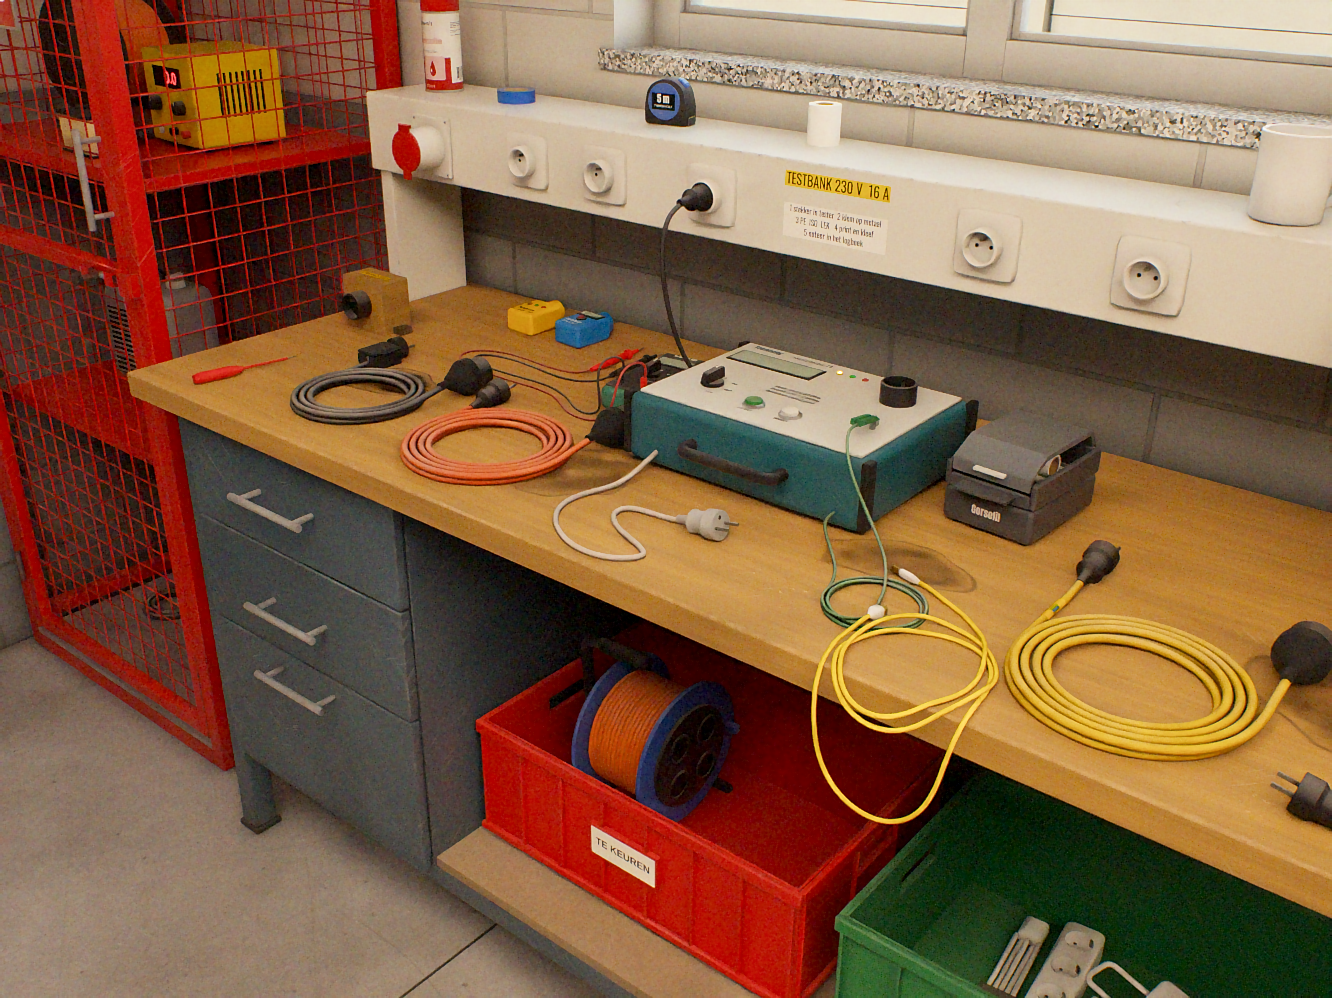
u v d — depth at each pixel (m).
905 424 1.581
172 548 2.381
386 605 1.838
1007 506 1.506
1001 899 1.930
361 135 2.562
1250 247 1.378
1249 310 1.401
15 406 2.655
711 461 1.585
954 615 1.372
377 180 2.577
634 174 1.888
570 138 1.944
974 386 1.873
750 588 1.421
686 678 2.222
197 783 2.530
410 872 2.309
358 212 2.649
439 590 1.859
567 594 2.096
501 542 1.554
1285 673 1.218
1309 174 1.361
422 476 1.679
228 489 2.009
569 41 2.142
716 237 1.830
